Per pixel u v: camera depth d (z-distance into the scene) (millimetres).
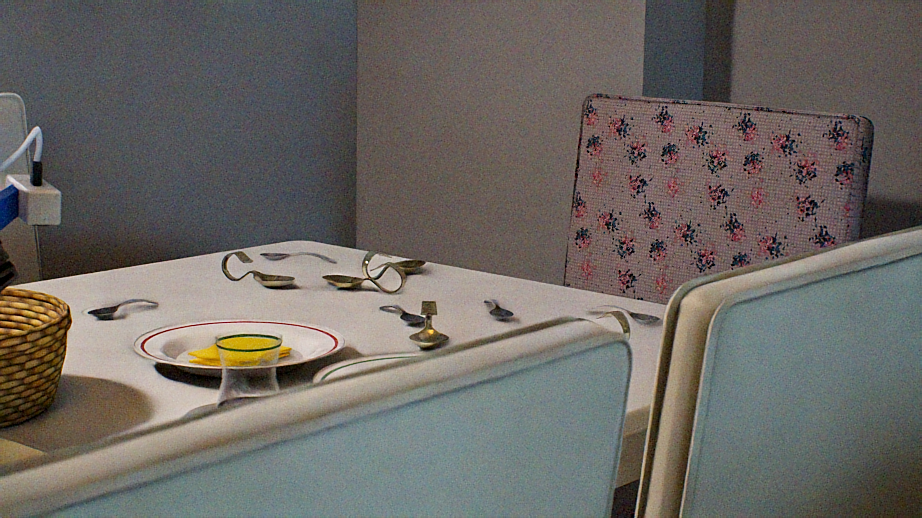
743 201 2201
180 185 2621
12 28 2339
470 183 2754
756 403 965
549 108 2618
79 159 2460
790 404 996
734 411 948
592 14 2536
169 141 2591
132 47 2510
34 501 552
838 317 1017
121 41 2492
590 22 2541
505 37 2661
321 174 2868
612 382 820
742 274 988
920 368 1132
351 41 2882
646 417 1438
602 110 2375
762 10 2534
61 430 1332
